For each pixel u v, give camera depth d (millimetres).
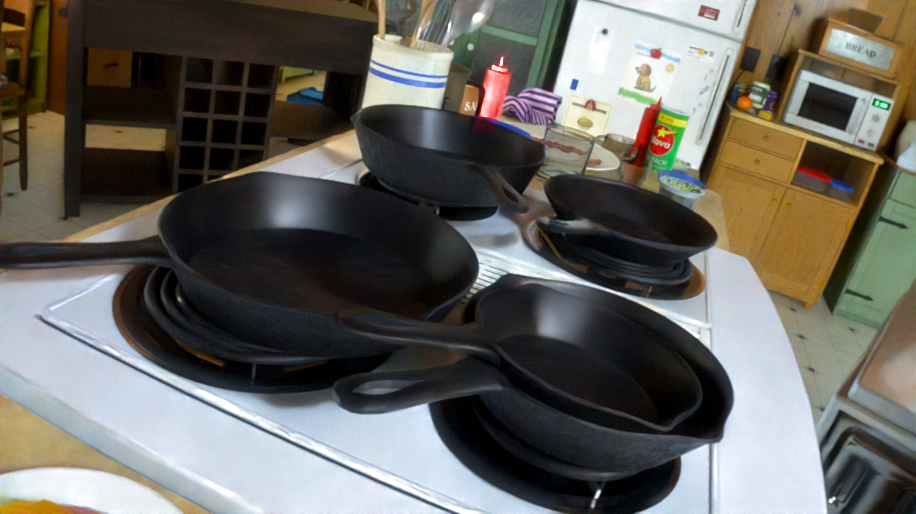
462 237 613
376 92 1102
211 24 2481
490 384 419
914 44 3233
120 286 532
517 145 983
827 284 3669
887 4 3219
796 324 3220
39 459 376
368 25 2712
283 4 2665
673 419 416
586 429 400
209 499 381
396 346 500
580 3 3029
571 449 421
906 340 726
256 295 532
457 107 1275
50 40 3514
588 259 771
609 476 435
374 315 422
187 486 384
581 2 3026
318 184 668
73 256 432
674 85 3012
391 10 1180
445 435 458
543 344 540
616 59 3059
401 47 1057
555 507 416
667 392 498
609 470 437
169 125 2610
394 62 1071
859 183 3249
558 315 557
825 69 3433
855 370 810
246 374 526
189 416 425
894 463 710
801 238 3325
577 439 410
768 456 522
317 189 668
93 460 388
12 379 414
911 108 3339
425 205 905
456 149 1027
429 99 1107
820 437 759
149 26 2390
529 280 572
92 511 335
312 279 576
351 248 649
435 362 543
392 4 3678
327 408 461
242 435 421
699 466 488
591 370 523
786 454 529
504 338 528
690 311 744
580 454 422
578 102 3180
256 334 466
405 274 624
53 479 347
